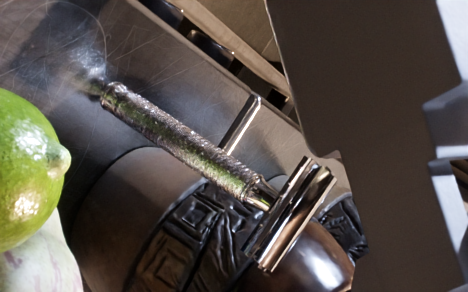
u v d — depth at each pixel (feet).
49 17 1.330
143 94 1.580
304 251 1.482
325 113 0.415
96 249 1.555
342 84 0.408
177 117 1.689
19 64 1.331
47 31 1.340
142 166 1.581
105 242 1.542
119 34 1.460
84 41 1.408
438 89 0.375
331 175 1.363
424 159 0.381
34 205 1.145
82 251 1.587
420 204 0.383
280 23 0.431
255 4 7.915
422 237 0.384
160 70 1.583
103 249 1.543
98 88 1.485
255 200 1.383
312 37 0.418
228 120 1.825
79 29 1.387
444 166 0.385
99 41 1.433
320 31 0.415
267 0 0.453
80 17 1.377
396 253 0.393
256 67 3.521
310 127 0.421
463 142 0.387
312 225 1.534
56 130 1.458
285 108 3.854
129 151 1.629
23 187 1.128
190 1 3.022
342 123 0.409
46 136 1.162
